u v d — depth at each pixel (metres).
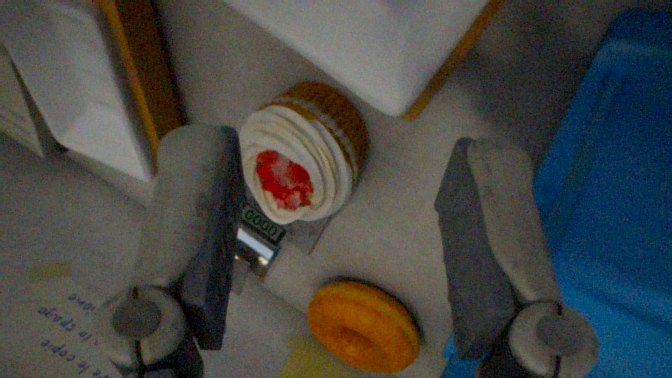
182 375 0.070
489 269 0.069
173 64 0.281
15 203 0.427
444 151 0.241
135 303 0.063
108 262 0.439
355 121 0.244
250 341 0.459
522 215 0.073
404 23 0.173
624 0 0.155
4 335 0.401
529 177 0.077
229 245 0.077
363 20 0.173
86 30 0.255
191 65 0.275
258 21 0.173
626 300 0.237
